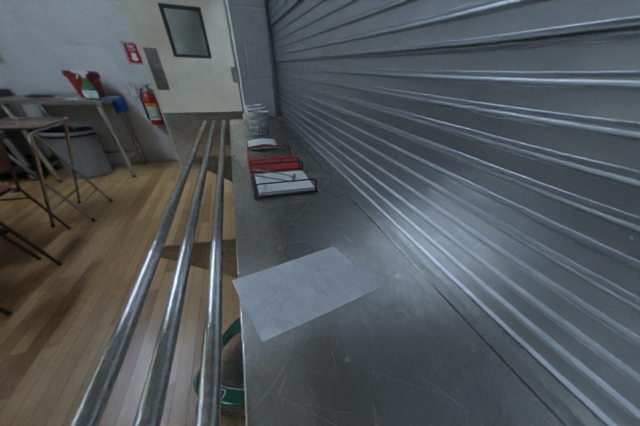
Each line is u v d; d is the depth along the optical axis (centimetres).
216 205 71.5
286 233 60.3
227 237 201.1
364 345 36.3
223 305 143.9
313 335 37.4
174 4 242.9
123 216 224.8
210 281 46.5
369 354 35.1
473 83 36.1
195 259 63.1
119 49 278.3
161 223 62.8
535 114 28.9
